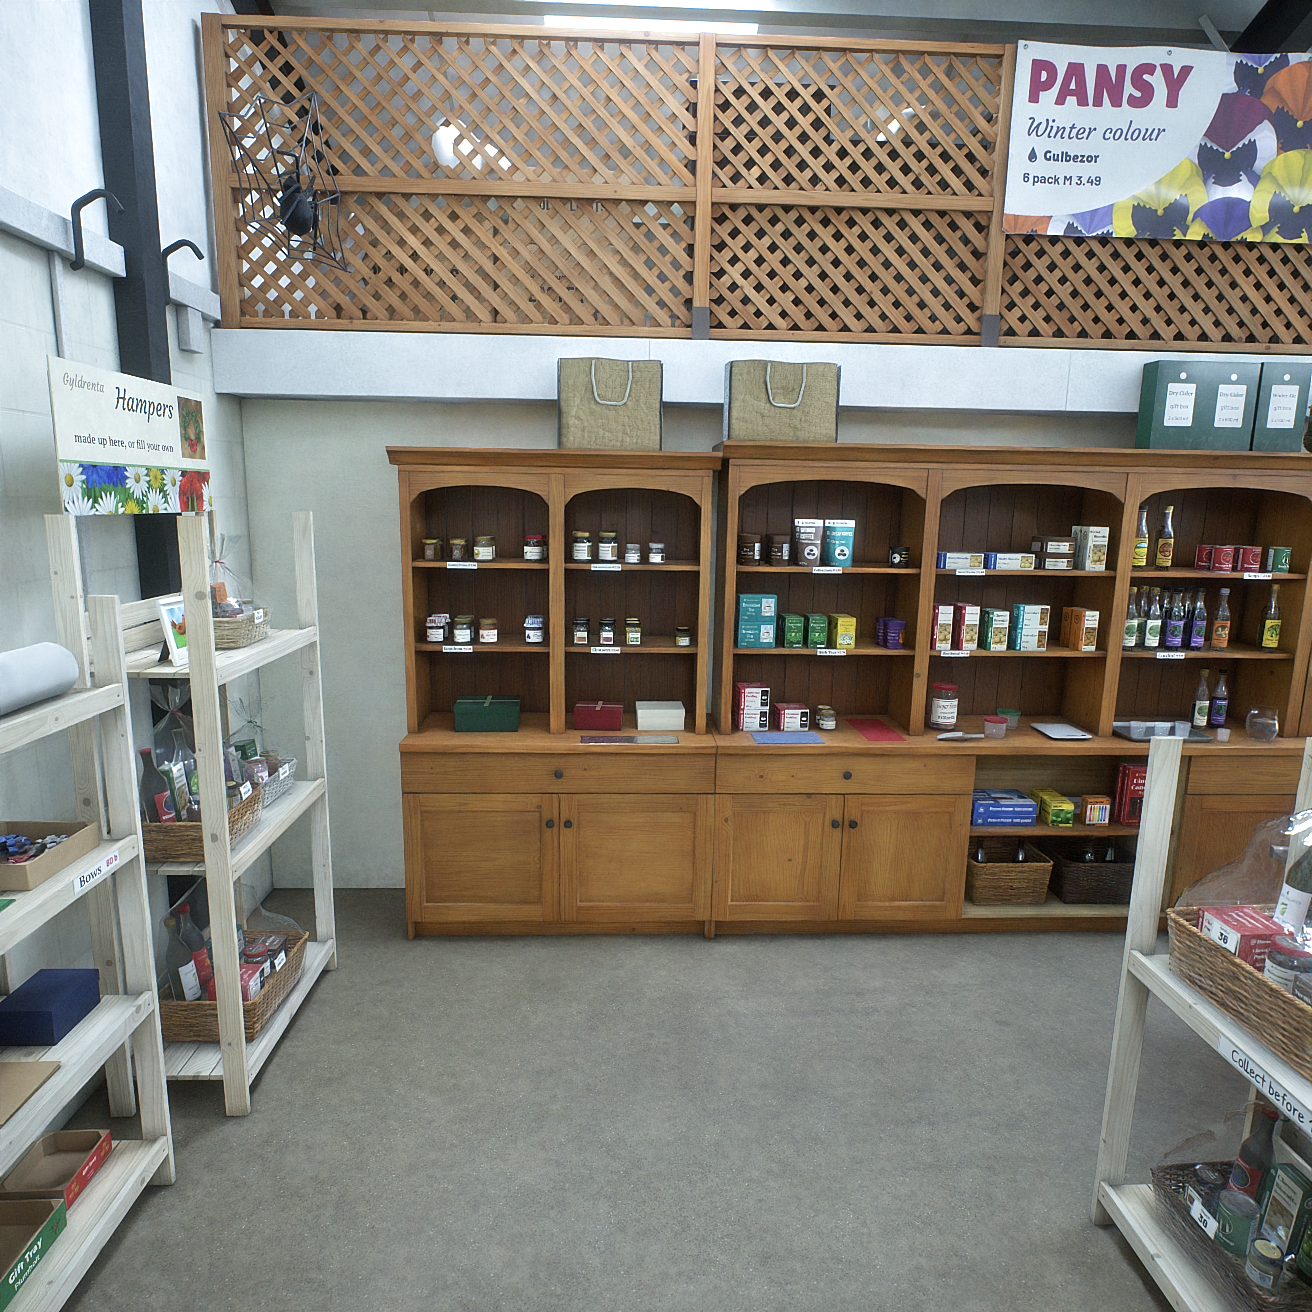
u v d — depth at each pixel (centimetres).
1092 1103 264.1
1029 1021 305.7
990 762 400.2
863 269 341.8
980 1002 316.9
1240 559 359.8
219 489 341.1
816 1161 239.1
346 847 397.0
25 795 230.3
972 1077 275.3
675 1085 269.3
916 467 338.7
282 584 374.2
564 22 383.6
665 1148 243.0
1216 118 333.5
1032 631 357.6
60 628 225.1
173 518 286.8
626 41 323.5
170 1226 214.1
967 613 355.0
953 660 390.4
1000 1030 300.2
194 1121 250.1
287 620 377.1
